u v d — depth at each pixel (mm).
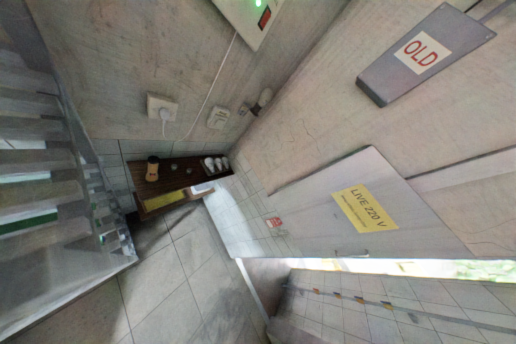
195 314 1012
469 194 360
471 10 306
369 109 456
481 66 312
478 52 311
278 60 492
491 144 324
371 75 394
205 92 448
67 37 216
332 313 1152
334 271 1520
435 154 384
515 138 304
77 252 95
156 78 335
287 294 1583
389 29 391
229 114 582
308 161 638
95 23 218
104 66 268
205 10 273
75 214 157
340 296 1183
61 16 198
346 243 510
